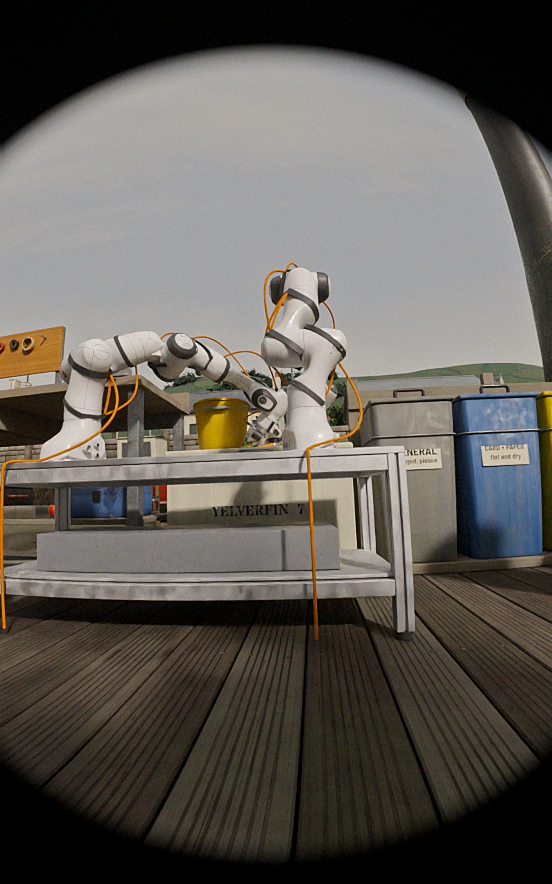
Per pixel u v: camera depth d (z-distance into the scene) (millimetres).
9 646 743
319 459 820
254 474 826
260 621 944
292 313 1043
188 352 1253
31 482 860
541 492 1470
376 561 945
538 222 2148
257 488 1389
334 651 736
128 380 1447
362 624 886
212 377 1407
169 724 491
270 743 447
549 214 2100
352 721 486
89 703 538
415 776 361
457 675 590
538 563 1329
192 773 387
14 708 497
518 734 410
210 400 1583
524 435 1402
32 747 404
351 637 807
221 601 1141
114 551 901
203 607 1081
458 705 498
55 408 1746
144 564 892
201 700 560
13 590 832
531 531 1370
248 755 423
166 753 424
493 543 1385
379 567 868
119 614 1017
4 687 559
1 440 1835
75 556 906
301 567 867
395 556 784
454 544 1405
